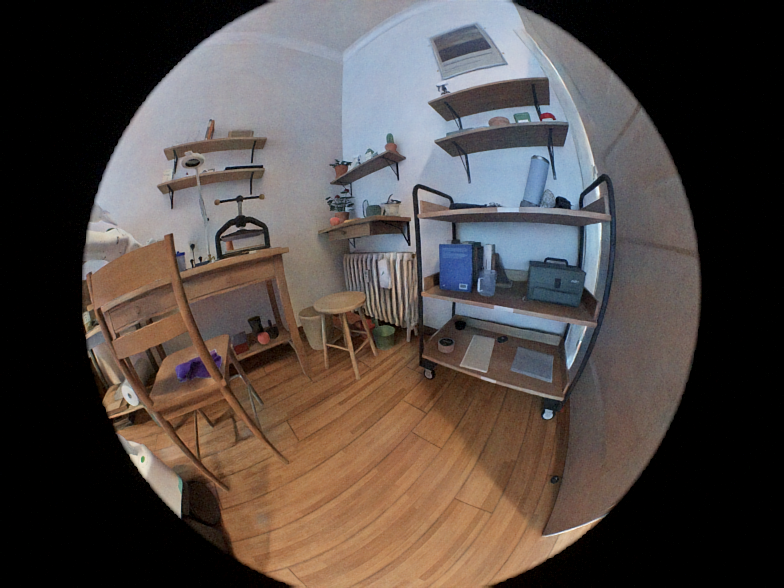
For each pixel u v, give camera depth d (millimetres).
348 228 1187
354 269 1657
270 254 734
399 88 884
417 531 203
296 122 1070
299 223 1376
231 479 247
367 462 482
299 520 201
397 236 1358
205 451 298
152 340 148
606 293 280
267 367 1030
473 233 965
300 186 1304
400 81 846
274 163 1073
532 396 637
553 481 197
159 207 437
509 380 592
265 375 947
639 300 170
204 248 816
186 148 412
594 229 470
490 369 682
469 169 850
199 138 498
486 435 526
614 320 310
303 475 391
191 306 773
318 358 1165
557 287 455
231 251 777
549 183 582
